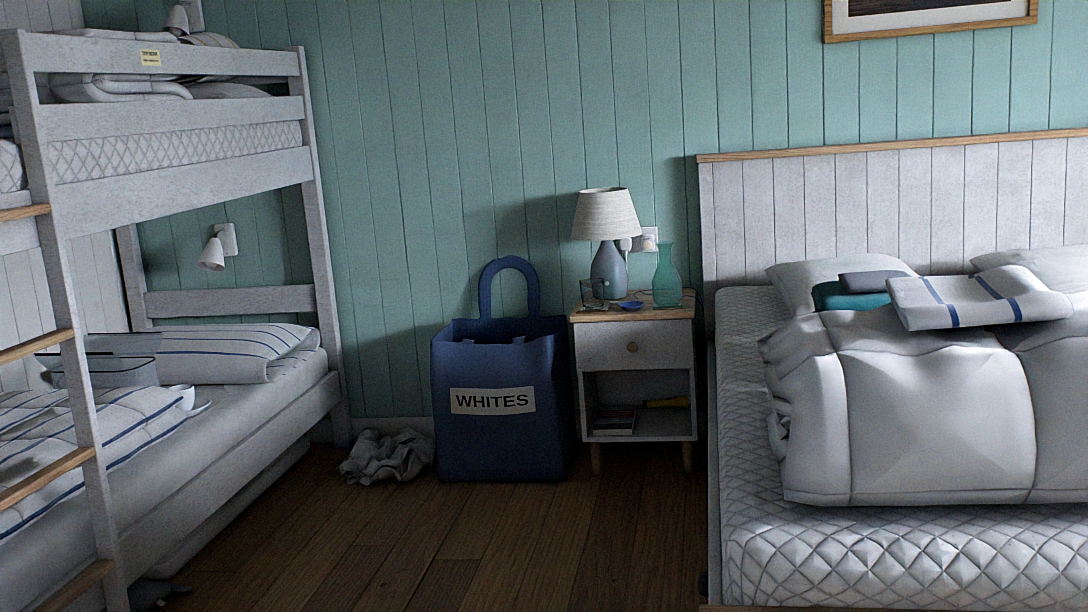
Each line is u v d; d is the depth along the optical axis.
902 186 3.175
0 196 1.966
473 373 3.175
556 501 3.066
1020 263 2.772
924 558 1.438
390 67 3.425
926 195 3.169
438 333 3.317
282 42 3.470
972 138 3.085
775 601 1.504
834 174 3.202
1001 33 3.084
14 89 2.004
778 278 2.986
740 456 1.823
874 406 1.470
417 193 3.508
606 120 3.341
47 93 2.429
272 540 2.954
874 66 3.164
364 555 2.805
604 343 3.110
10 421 2.504
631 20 3.257
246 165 2.992
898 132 3.195
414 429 3.700
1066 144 3.070
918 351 1.559
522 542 2.806
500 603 2.480
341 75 3.461
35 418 2.514
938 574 1.428
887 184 3.181
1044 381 1.438
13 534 2.108
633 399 3.501
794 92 3.221
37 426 2.443
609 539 2.782
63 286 2.083
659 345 3.082
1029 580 1.405
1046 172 3.096
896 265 2.872
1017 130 3.136
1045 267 2.668
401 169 3.498
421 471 3.406
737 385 2.242
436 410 3.226
